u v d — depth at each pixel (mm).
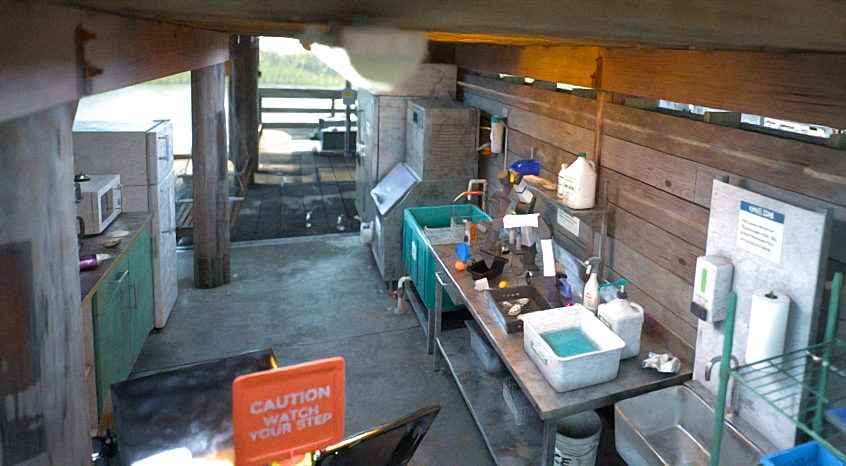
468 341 3540
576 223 3409
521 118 4219
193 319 4036
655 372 2248
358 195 6280
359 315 4277
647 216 2740
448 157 4722
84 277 2648
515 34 1905
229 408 1960
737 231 1985
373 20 1307
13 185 1210
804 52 1942
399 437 2413
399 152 5355
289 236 5875
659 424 2099
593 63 3154
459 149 4747
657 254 2665
